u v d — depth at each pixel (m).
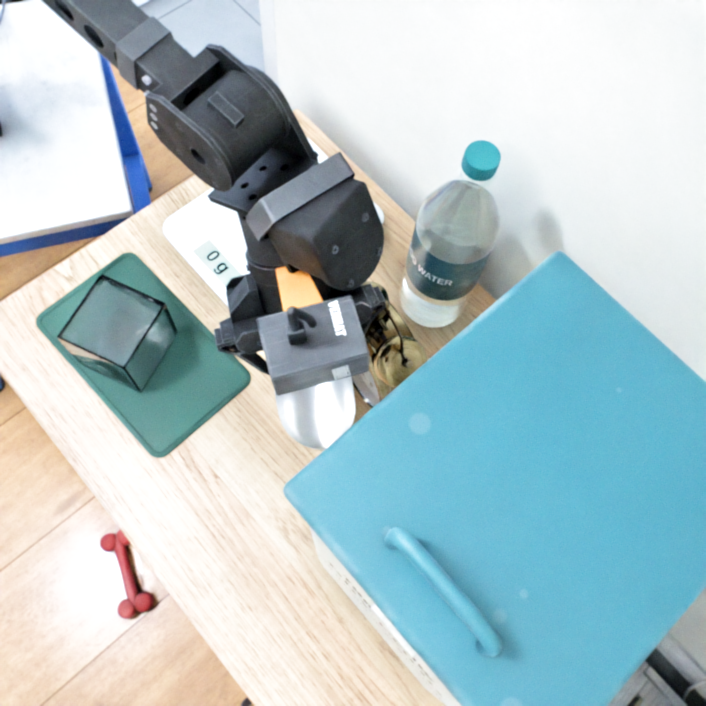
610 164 0.598
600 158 0.603
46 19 1.074
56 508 1.277
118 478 0.735
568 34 0.548
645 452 0.475
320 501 0.448
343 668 0.682
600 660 0.424
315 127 0.921
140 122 1.606
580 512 0.457
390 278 0.845
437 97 0.723
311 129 0.920
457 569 0.438
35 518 1.268
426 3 0.649
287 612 0.698
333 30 0.794
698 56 0.476
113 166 0.984
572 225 0.685
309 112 0.963
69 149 0.989
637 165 0.576
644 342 0.506
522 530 0.450
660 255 0.620
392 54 0.737
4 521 1.263
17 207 0.949
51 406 0.759
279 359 0.460
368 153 0.907
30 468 1.300
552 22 0.552
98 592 1.229
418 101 0.753
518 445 0.471
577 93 0.577
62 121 1.006
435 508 0.451
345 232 0.490
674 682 1.196
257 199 0.507
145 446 0.748
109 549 1.232
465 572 0.438
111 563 1.248
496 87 0.647
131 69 0.484
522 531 0.449
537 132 0.642
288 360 0.460
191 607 0.693
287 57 0.914
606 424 0.481
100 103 1.022
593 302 0.515
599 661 0.424
